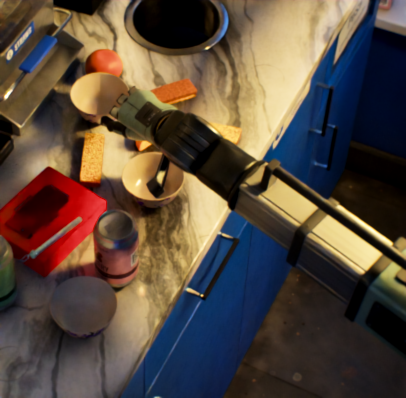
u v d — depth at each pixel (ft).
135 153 6.431
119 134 6.098
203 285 6.626
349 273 5.064
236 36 7.016
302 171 8.112
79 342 5.662
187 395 7.295
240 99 6.684
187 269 5.930
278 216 5.231
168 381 6.684
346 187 10.095
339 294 5.211
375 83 9.434
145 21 7.373
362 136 9.914
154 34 8.074
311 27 7.057
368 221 9.858
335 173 9.429
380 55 9.208
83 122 6.583
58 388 5.504
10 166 6.380
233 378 8.912
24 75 6.456
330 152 8.314
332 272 5.148
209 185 5.437
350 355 9.034
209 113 6.617
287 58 6.891
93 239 5.681
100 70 6.647
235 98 6.690
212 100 6.682
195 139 5.443
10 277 5.617
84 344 5.654
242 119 6.585
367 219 9.871
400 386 8.864
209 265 6.584
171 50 6.933
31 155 6.429
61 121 6.589
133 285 5.870
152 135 5.751
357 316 5.166
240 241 7.102
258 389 8.851
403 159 9.856
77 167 6.371
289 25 7.071
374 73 9.365
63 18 7.132
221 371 8.035
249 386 8.868
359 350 9.062
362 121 9.792
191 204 6.198
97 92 6.651
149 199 6.010
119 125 6.093
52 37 6.612
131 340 5.666
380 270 5.018
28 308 5.790
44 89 6.723
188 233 6.075
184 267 5.938
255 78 6.790
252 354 9.044
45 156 6.423
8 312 5.776
